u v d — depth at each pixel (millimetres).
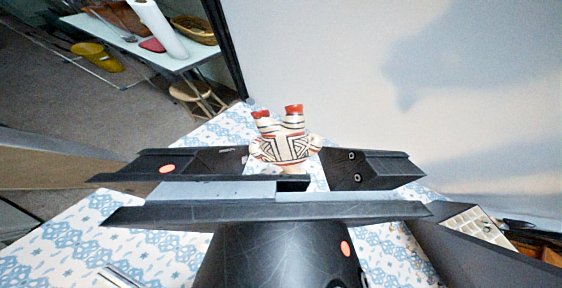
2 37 1409
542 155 234
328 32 223
